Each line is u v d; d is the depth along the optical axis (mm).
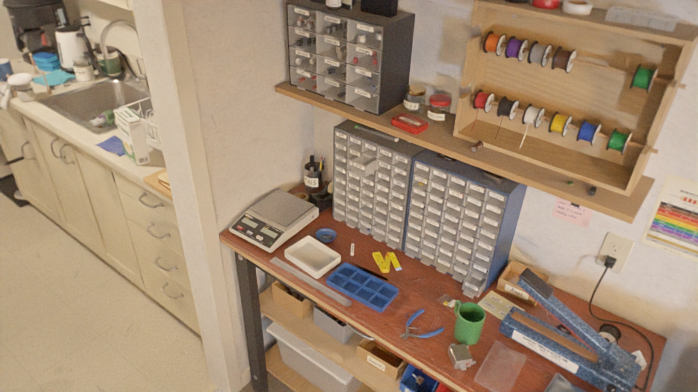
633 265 1379
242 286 1838
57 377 2220
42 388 2174
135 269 2455
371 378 1680
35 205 3056
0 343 2359
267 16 1542
